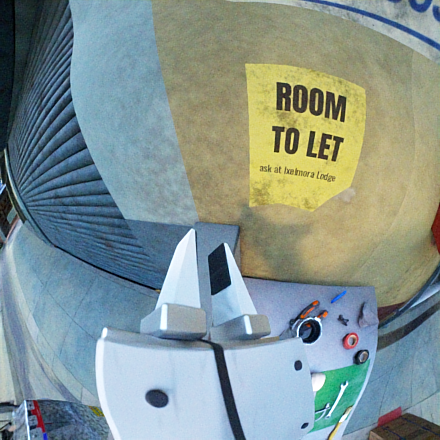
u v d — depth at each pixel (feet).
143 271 3.767
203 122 0.834
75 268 5.560
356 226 1.004
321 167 0.817
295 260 1.488
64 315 3.899
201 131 0.878
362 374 0.632
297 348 0.218
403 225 0.782
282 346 0.204
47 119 1.128
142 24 0.269
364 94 0.388
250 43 0.429
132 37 0.376
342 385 0.666
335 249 1.236
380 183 0.706
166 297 0.226
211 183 1.136
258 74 0.563
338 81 0.424
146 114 0.852
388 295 1.511
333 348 1.056
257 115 0.729
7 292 3.852
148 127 0.920
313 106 0.596
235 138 0.861
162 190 1.304
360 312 1.212
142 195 1.411
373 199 0.804
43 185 2.488
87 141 1.084
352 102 0.474
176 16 0.256
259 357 0.168
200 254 1.188
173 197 1.330
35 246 7.462
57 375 1.639
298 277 1.687
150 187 1.314
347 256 1.248
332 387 0.718
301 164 0.850
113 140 1.041
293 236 1.277
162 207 1.455
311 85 0.516
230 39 0.429
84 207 2.497
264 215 1.211
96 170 1.706
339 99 0.503
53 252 6.586
